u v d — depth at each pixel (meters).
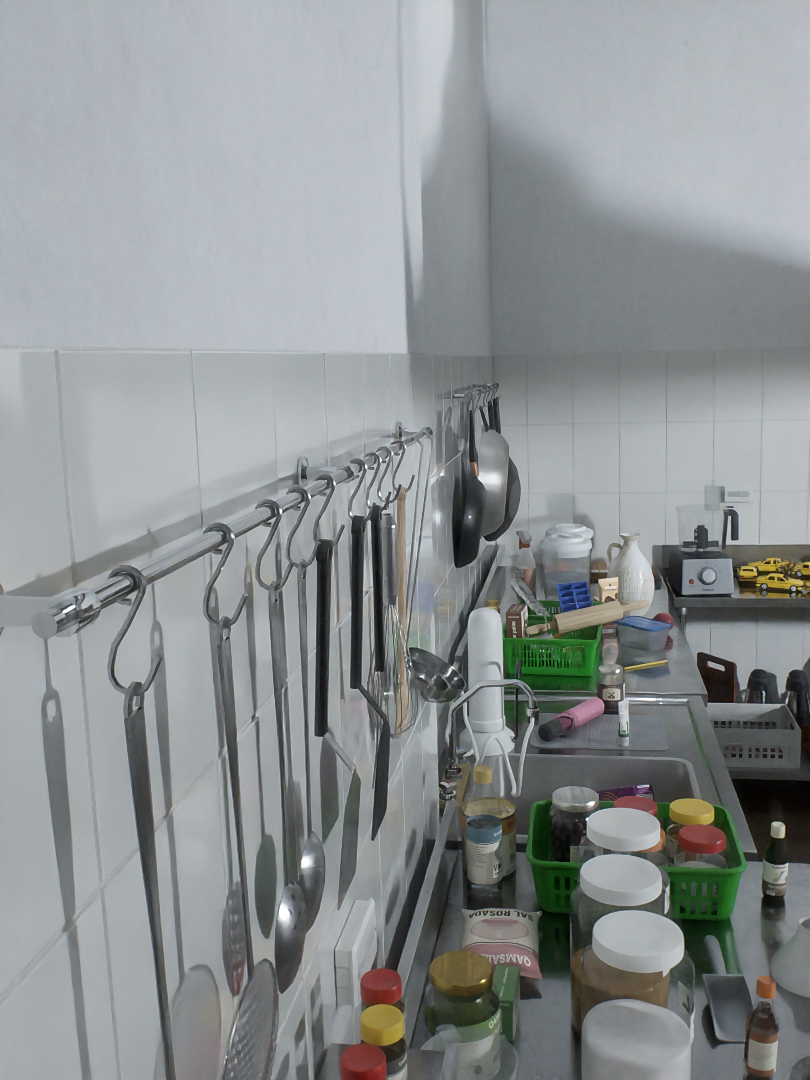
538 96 4.433
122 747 0.630
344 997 1.175
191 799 0.741
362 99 1.361
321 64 1.142
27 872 0.519
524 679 3.081
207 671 0.775
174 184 0.724
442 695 1.464
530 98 4.439
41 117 0.542
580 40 4.369
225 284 0.829
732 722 4.459
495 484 3.362
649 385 4.552
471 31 3.811
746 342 4.461
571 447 4.648
